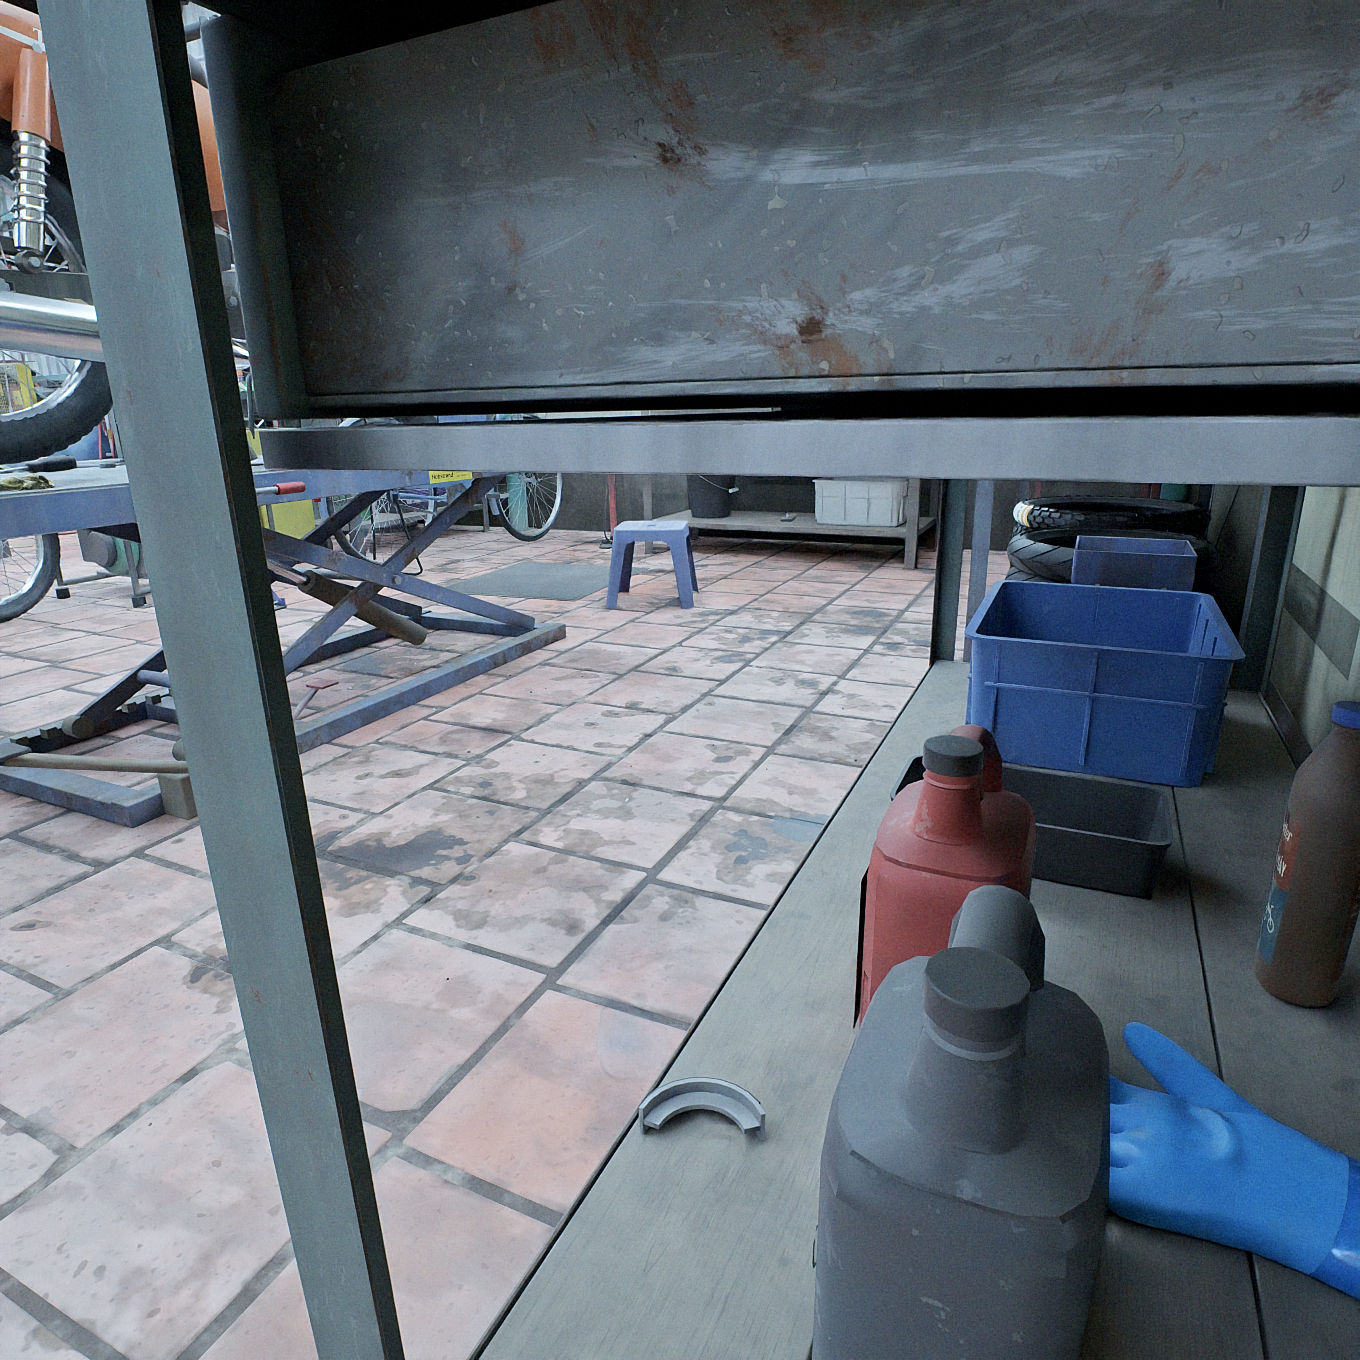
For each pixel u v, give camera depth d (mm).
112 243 242
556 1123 863
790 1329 508
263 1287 703
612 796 1598
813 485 4455
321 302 291
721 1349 498
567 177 242
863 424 215
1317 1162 547
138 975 1103
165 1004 1048
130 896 1288
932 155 202
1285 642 1707
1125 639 1566
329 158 274
